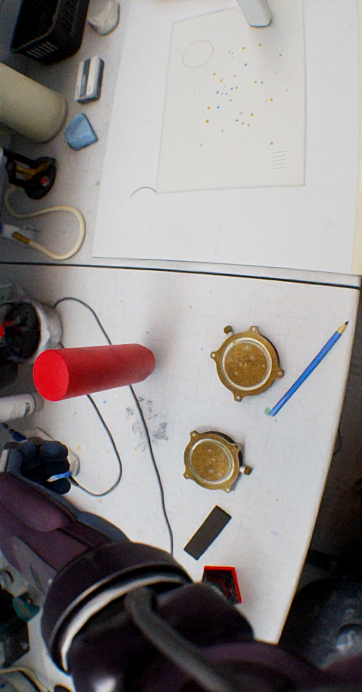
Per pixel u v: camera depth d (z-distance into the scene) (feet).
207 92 1.582
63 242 2.055
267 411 1.532
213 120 1.575
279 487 1.510
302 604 2.409
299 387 1.465
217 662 0.271
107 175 1.873
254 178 1.501
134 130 1.785
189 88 1.625
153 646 0.304
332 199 1.353
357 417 3.785
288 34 1.375
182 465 1.733
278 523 1.512
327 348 1.386
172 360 1.742
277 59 1.411
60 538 0.482
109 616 0.357
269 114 1.449
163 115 1.699
